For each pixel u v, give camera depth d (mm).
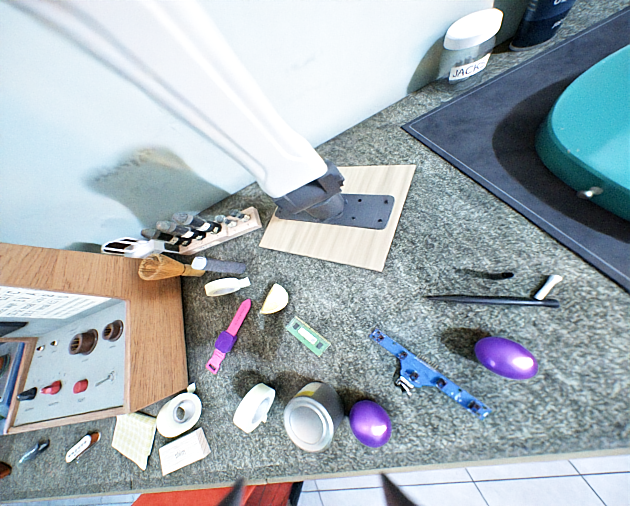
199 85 93
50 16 65
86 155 310
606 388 176
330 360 271
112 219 449
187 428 288
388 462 215
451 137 307
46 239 446
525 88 288
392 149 346
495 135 283
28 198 347
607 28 272
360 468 222
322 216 310
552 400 185
